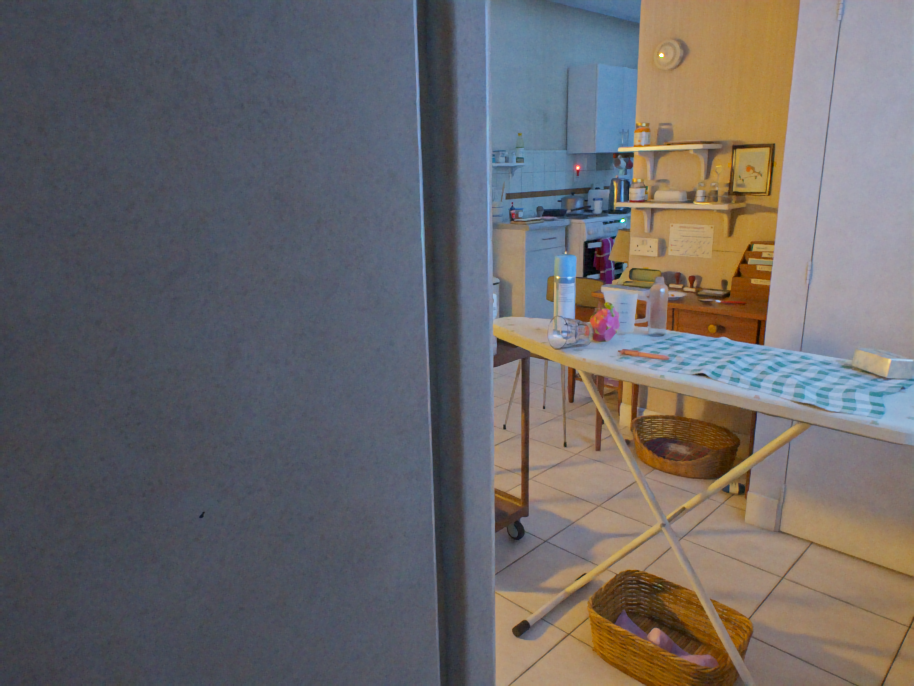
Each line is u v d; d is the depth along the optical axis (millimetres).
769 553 2320
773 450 1510
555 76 5386
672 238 3097
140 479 272
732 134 2811
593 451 3178
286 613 338
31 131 225
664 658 1666
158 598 287
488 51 373
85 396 252
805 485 2344
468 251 388
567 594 2093
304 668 353
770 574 2203
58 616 258
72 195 237
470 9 356
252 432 306
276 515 323
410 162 345
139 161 251
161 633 291
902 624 1954
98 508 262
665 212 3097
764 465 2434
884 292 2051
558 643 1912
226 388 293
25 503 243
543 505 2687
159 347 268
